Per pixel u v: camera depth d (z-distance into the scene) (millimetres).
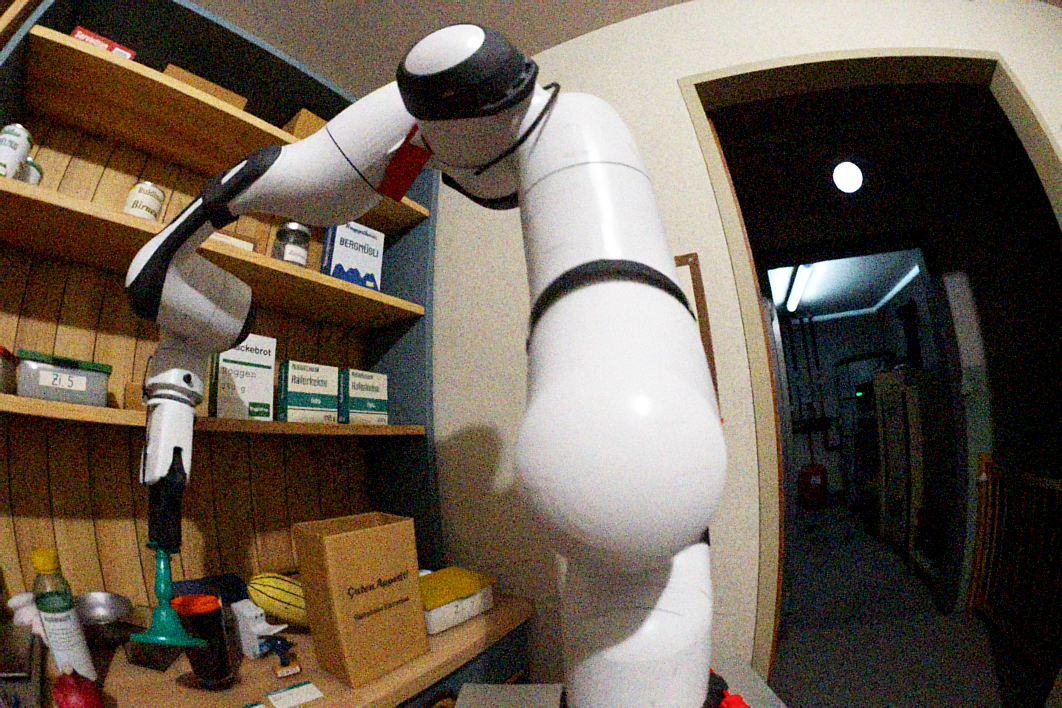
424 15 782
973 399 1161
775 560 553
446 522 901
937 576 1236
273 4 590
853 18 524
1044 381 897
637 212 242
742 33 675
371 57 894
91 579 308
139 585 401
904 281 2818
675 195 730
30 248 252
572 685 211
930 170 1252
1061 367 824
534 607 750
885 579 1669
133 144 434
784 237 1755
